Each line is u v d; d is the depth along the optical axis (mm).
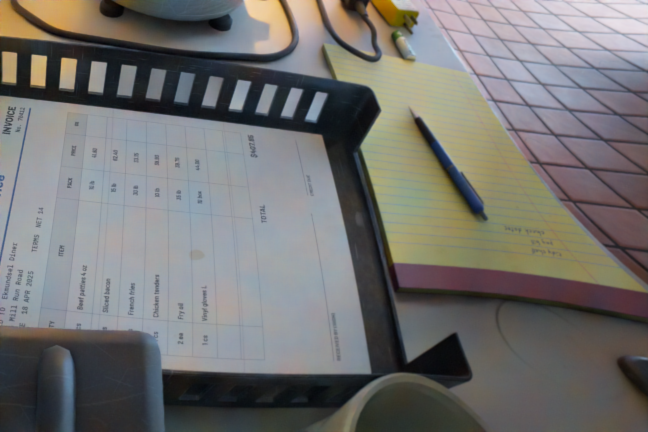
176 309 341
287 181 415
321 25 599
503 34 1996
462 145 461
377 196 417
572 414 301
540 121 1601
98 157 428
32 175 414
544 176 1419
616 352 331
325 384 267
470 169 439
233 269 361
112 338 210
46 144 436
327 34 587
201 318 337
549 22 2092
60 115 457
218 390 283
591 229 1284
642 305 348
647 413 307
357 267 375
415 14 597
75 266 363
